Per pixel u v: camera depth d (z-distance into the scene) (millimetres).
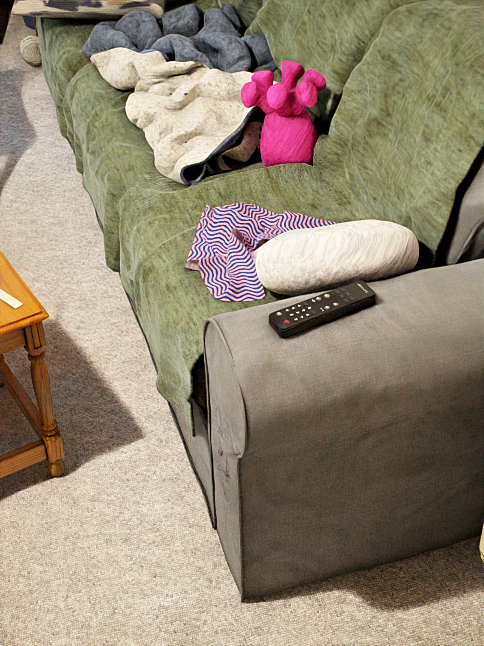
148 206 2258
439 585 2090
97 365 2589
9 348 2057
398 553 2113
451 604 2057
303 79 2278
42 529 2212
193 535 2193
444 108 2000
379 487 1976
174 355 2007
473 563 2128
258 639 2006
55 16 2877
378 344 1747
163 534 2196
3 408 2483
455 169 1941
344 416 1764
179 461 2348
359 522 2016
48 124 3469
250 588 2043
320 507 1961
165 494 2277
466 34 2029
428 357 1764
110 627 2031
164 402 2488
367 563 2104
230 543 2045
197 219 2211
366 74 2223
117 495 2278
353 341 1741
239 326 1757
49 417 2209
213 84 2419
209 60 2605
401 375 1758
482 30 2019
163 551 2164
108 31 2751
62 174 3241
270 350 1717
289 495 1919
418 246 1939
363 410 1770
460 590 2080
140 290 2201
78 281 2841
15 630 2030
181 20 2764
